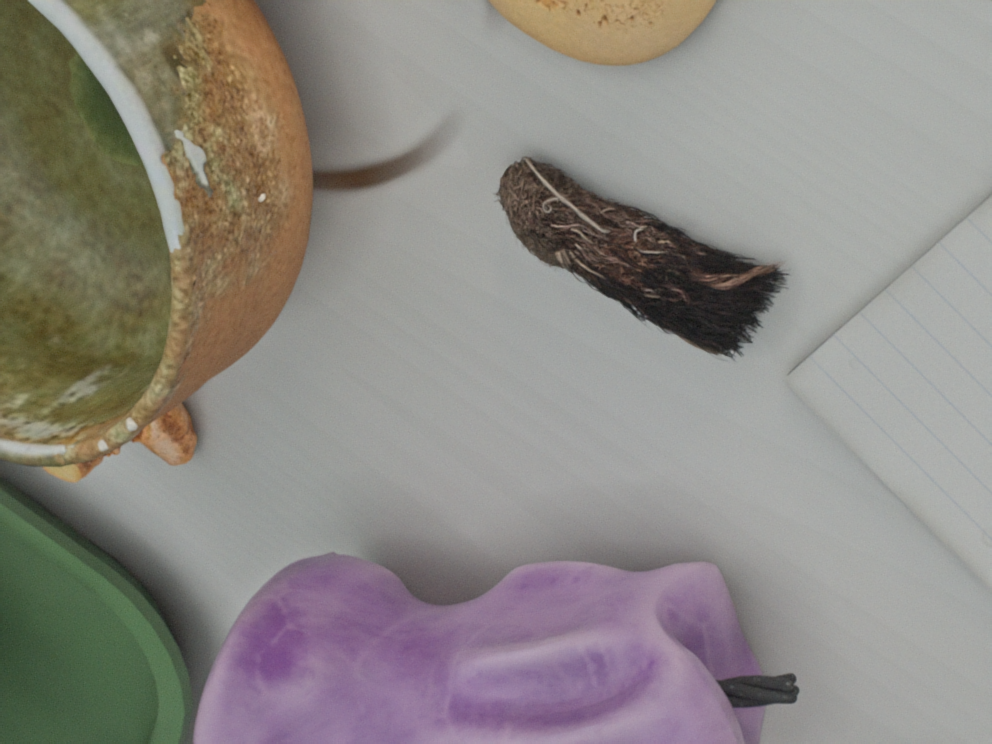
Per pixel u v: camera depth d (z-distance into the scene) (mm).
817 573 437
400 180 444
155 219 469
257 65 400
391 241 454
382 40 429
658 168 409
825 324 406
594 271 410
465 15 415
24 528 536
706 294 402
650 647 410
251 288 410
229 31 397
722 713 405
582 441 453
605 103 408
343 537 507
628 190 415
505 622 434
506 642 424
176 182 379
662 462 444
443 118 430
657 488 448
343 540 508
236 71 395
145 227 471
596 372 442
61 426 439
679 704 402
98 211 477
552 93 413
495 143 427
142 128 373
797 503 431
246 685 432
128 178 467
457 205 439
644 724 401
